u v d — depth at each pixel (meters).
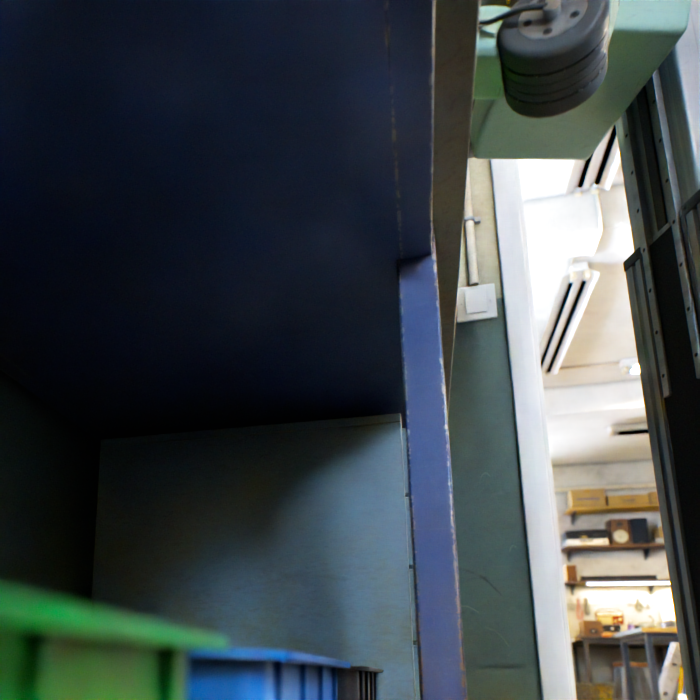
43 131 0.575
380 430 1.100
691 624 0.825
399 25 0.473
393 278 0.774
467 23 0.514
